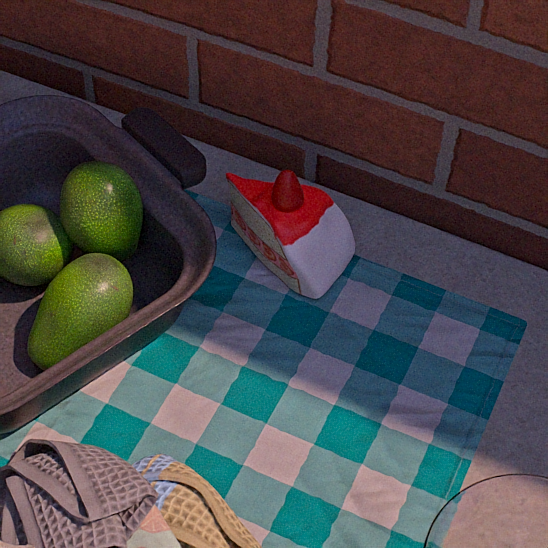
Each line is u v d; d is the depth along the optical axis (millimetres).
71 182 753
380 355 798
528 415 768
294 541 701
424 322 819
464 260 861
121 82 939
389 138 839
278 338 806
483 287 843
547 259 856
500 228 856
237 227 864
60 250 778
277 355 796
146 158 803
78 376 733
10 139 839
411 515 715
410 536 705
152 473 689
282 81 847
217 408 765
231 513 683
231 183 826
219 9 818
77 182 749
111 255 786
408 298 833
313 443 749
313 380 783
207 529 662
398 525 710
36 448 719
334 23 776
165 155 791
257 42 827
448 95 777
